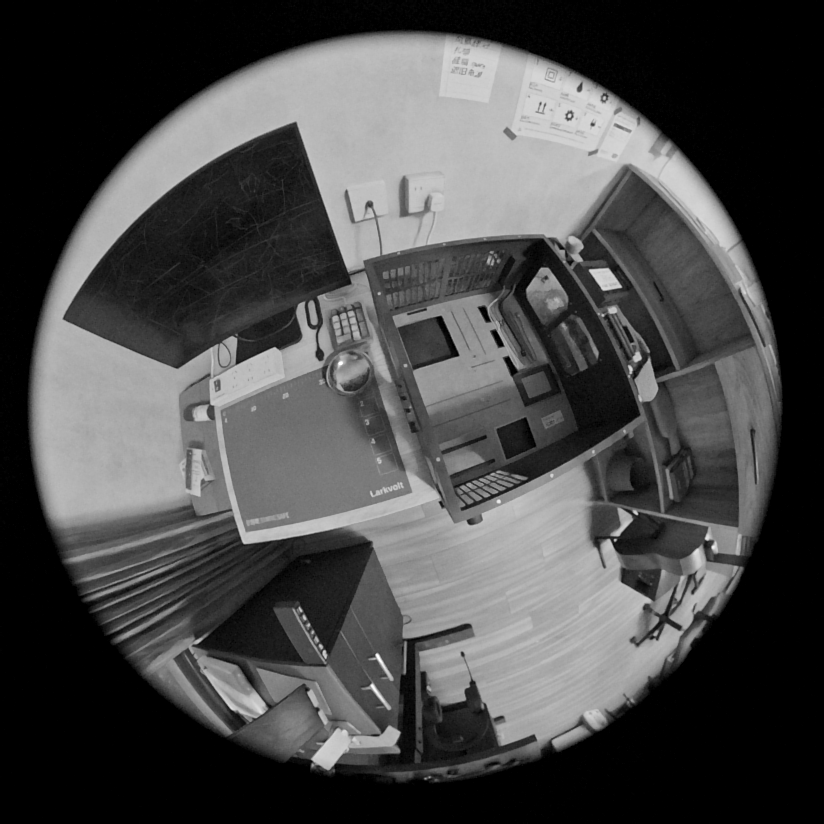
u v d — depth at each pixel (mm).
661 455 530
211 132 109
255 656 245
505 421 430
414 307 473
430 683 693
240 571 585
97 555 143
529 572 856
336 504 427
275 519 421
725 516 230
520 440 442
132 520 308
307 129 178
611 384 301
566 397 436
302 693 187
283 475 440
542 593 824
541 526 902
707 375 370
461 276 406
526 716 564
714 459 363
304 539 923
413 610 841
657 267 437
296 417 464
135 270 158
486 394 442
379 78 119
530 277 410
